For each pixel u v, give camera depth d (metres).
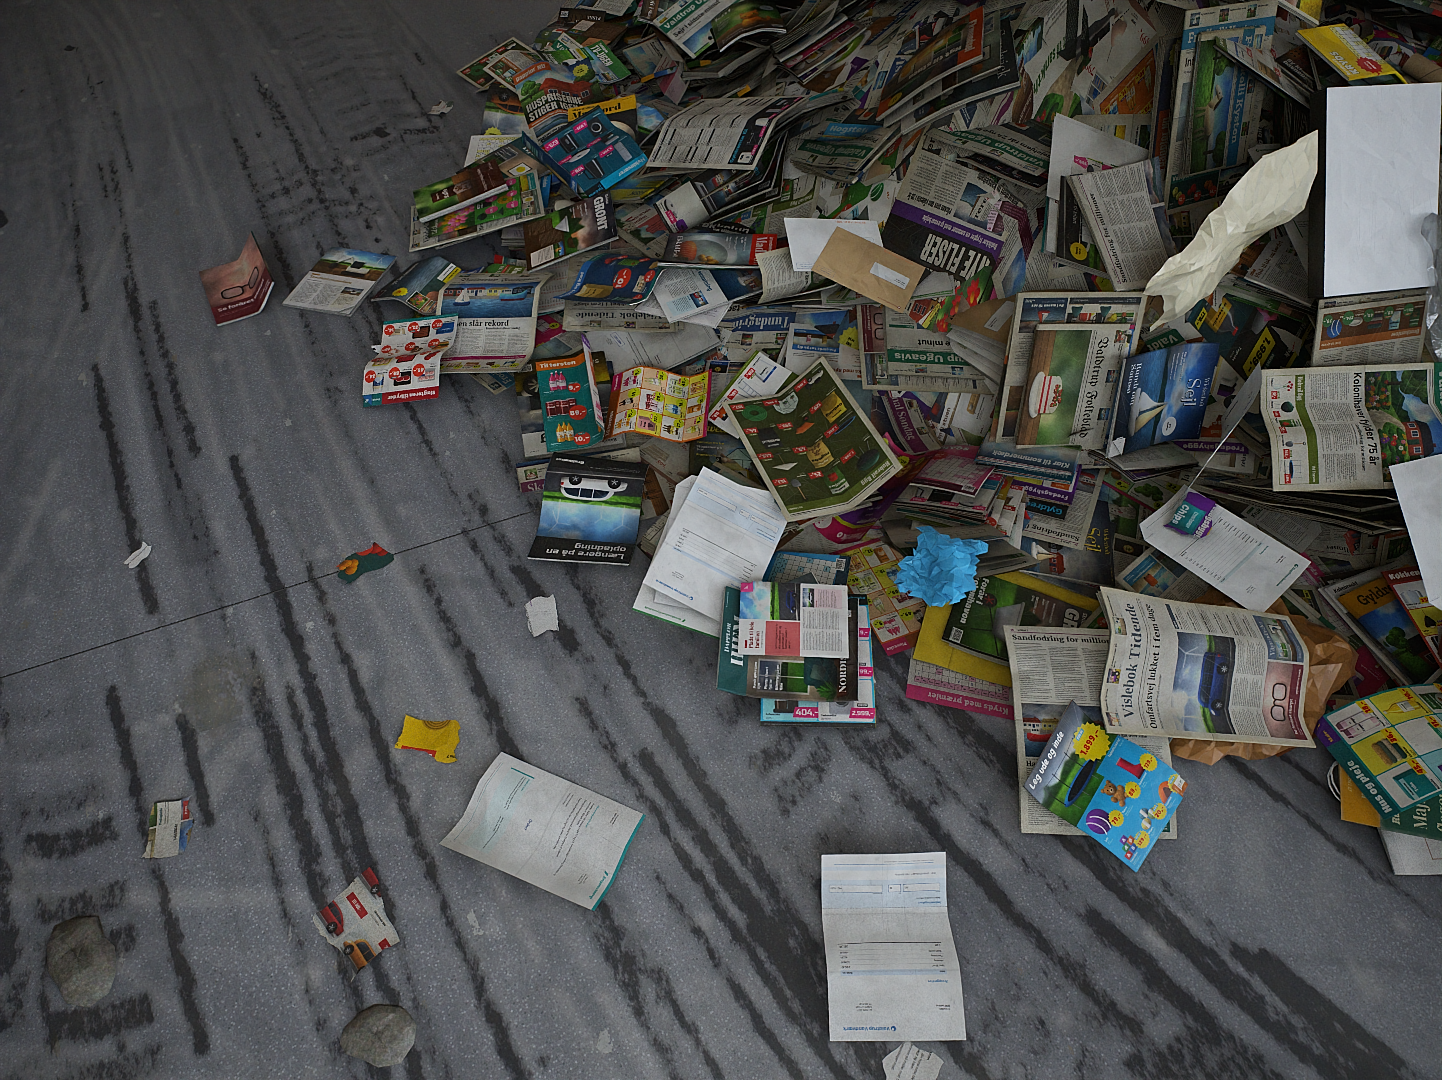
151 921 1.456
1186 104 1.822
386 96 3.214
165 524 1.977
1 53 3.465
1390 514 1.771
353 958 1.425
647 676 1.755
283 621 1.823
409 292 2.423
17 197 2.804
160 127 3.078
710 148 2.267
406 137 3.030
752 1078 1.331
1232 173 1.970
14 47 3.497
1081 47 1.966
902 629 1.821
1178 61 1.814
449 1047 1.351
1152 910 1.486
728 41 2.515
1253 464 1.970
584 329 2.247
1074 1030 1.373
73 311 2.442
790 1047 1.358
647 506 2.016
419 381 2.182
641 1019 1.380
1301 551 1.956
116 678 1.736
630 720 1.696
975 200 2.012
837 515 1.891
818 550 1.945
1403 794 1.526
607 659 1.778
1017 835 1.565
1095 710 1.635
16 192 2.823
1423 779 1.522
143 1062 1.328
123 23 3.626
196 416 2.189
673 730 1.685
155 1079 1.314
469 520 1.993
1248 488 1.934
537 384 2.199
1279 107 1.952
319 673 1.750
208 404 2.215
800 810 1.591
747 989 1.408
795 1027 1.375
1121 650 1.613
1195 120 1.830
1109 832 1.522
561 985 1.409
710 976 1.420
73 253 2.612
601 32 3.328
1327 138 1.705
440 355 2.191
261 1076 1.321
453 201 2.629
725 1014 1.386
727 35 2.546
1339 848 1.551
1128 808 1.535
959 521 1.867
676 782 1.621
